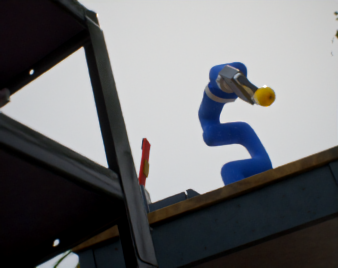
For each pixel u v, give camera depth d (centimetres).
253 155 201.8
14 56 119.6
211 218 143.2
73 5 109.8
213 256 139.5
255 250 145.3
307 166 140.5
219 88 191.4
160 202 154.4
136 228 88.7
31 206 92.5
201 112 210.3
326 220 137.3
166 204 153.6
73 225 100.7
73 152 84.6
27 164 83.0
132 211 90.2
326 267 168.3
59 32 117.1
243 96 183.1
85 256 147.9
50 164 78.3
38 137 78.9
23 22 112.9
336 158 139.8
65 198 92.8
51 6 111.3
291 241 145.8
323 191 138.1
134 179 95.8
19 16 111.5
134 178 96.0
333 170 139.2
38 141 78.5
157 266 88.7
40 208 93.6
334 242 153.2
